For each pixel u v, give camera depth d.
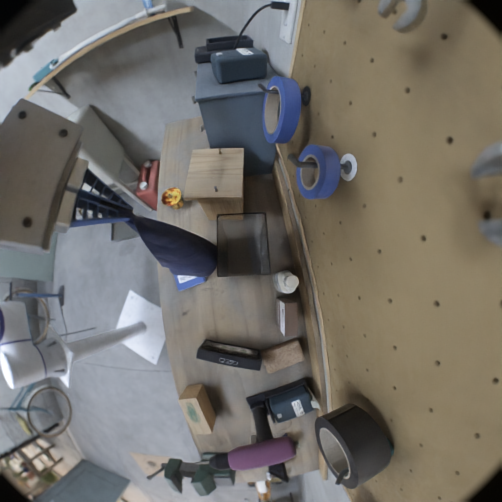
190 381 0.386
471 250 0.050
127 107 0.677
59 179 0.066
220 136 0.348
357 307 0.183
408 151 0.082
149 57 0.443
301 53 0.151
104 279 1.270
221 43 0.240
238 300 0.440
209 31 0.393
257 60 0.210
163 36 0.359
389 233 0.122
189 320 0.426
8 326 0.208
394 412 0.096
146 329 1.172
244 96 0.254
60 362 0.377
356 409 0.135
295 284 0.314
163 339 1.159
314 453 0.315
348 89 0.113
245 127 0.333
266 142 0.389
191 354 0.405
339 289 0.224
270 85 0.198
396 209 0.109
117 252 1.328
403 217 0.104
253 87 0.247
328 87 0.139
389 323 0.127
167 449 0.891
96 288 1.248
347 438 0.099
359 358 0.176
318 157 0.144
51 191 0.061
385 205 0.121
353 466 0.070
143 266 1.303
